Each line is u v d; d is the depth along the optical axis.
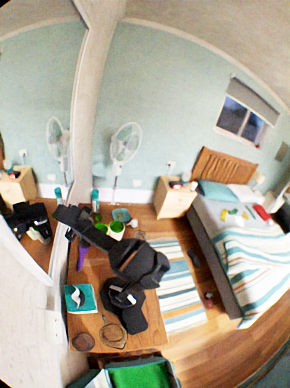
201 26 0.608
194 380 0.483
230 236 1.338
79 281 0.554
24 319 0.145
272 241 1.435
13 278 0.169
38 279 0.285
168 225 2.085
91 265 0.639
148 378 0.324
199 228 1.829
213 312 1.168
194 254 1.699
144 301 0.563
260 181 2.278
